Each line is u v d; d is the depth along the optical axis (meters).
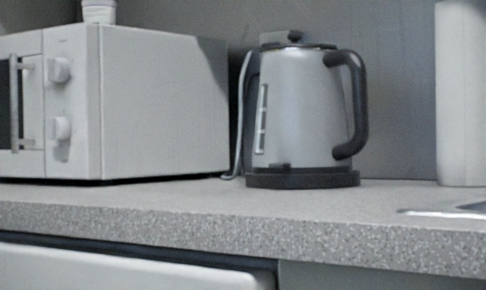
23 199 1.028
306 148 1.141
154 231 0.850
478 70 1.132
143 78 1.338
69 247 0.984
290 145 1.144
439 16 1.163
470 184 1.136
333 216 0.746
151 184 1.328
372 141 1.376
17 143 1.297
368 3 1.374
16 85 1.296
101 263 0.908
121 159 1.298
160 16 1.698
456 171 1.144
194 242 0.813
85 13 1.424
